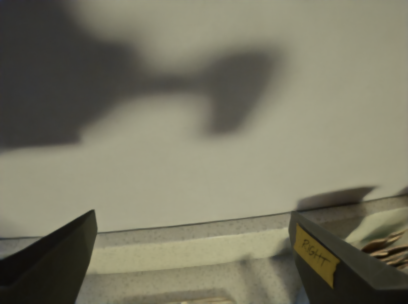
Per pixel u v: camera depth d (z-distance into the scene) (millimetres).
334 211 283
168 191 220
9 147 156
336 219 279
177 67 127
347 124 176
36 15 97
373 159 218
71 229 102
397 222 323
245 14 109
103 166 184
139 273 349
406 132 191
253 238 286
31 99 130
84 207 228
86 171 186
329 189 253
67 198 213
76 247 103
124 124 154
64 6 96
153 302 331
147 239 270
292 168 214
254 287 340
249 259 356
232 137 174
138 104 143
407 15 112
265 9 108
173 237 271
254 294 335
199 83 137
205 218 272
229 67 131
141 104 143
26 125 144
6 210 219
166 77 131
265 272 349
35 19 98
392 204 285
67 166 179
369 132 186
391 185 267
